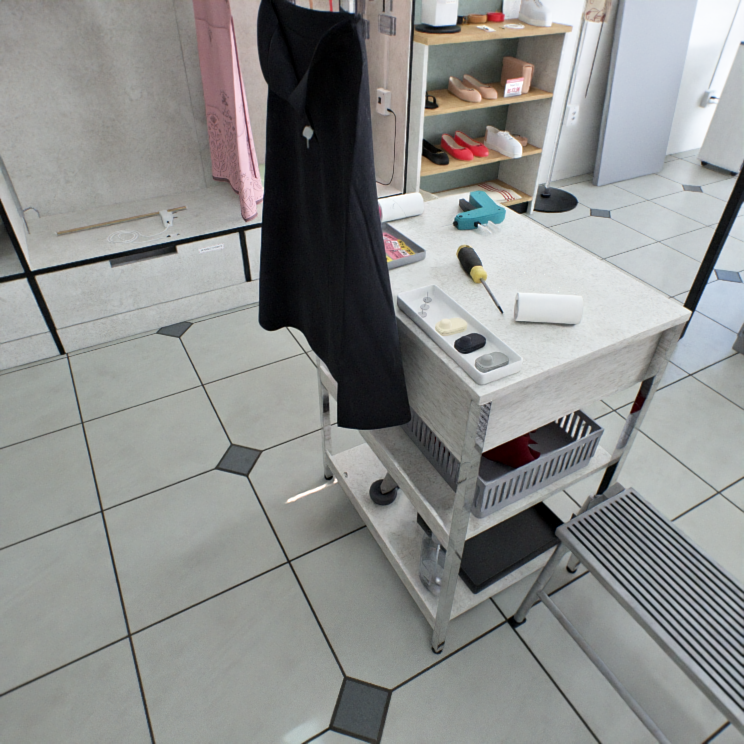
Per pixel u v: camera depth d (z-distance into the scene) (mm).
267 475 1689
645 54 3208
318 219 951
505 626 1341
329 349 1079
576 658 1286
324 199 885
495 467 1185
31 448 1760
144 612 1356
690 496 1649
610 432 1848
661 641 885
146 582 1417
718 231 1954
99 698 1208
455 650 1298
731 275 2665
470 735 1163
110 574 1433
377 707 1202
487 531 1425
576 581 1434
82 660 1269
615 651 1299
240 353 2149
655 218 3154
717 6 3426
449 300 940
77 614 1351
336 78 724
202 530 1537
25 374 2037
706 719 1192
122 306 2136
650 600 931
